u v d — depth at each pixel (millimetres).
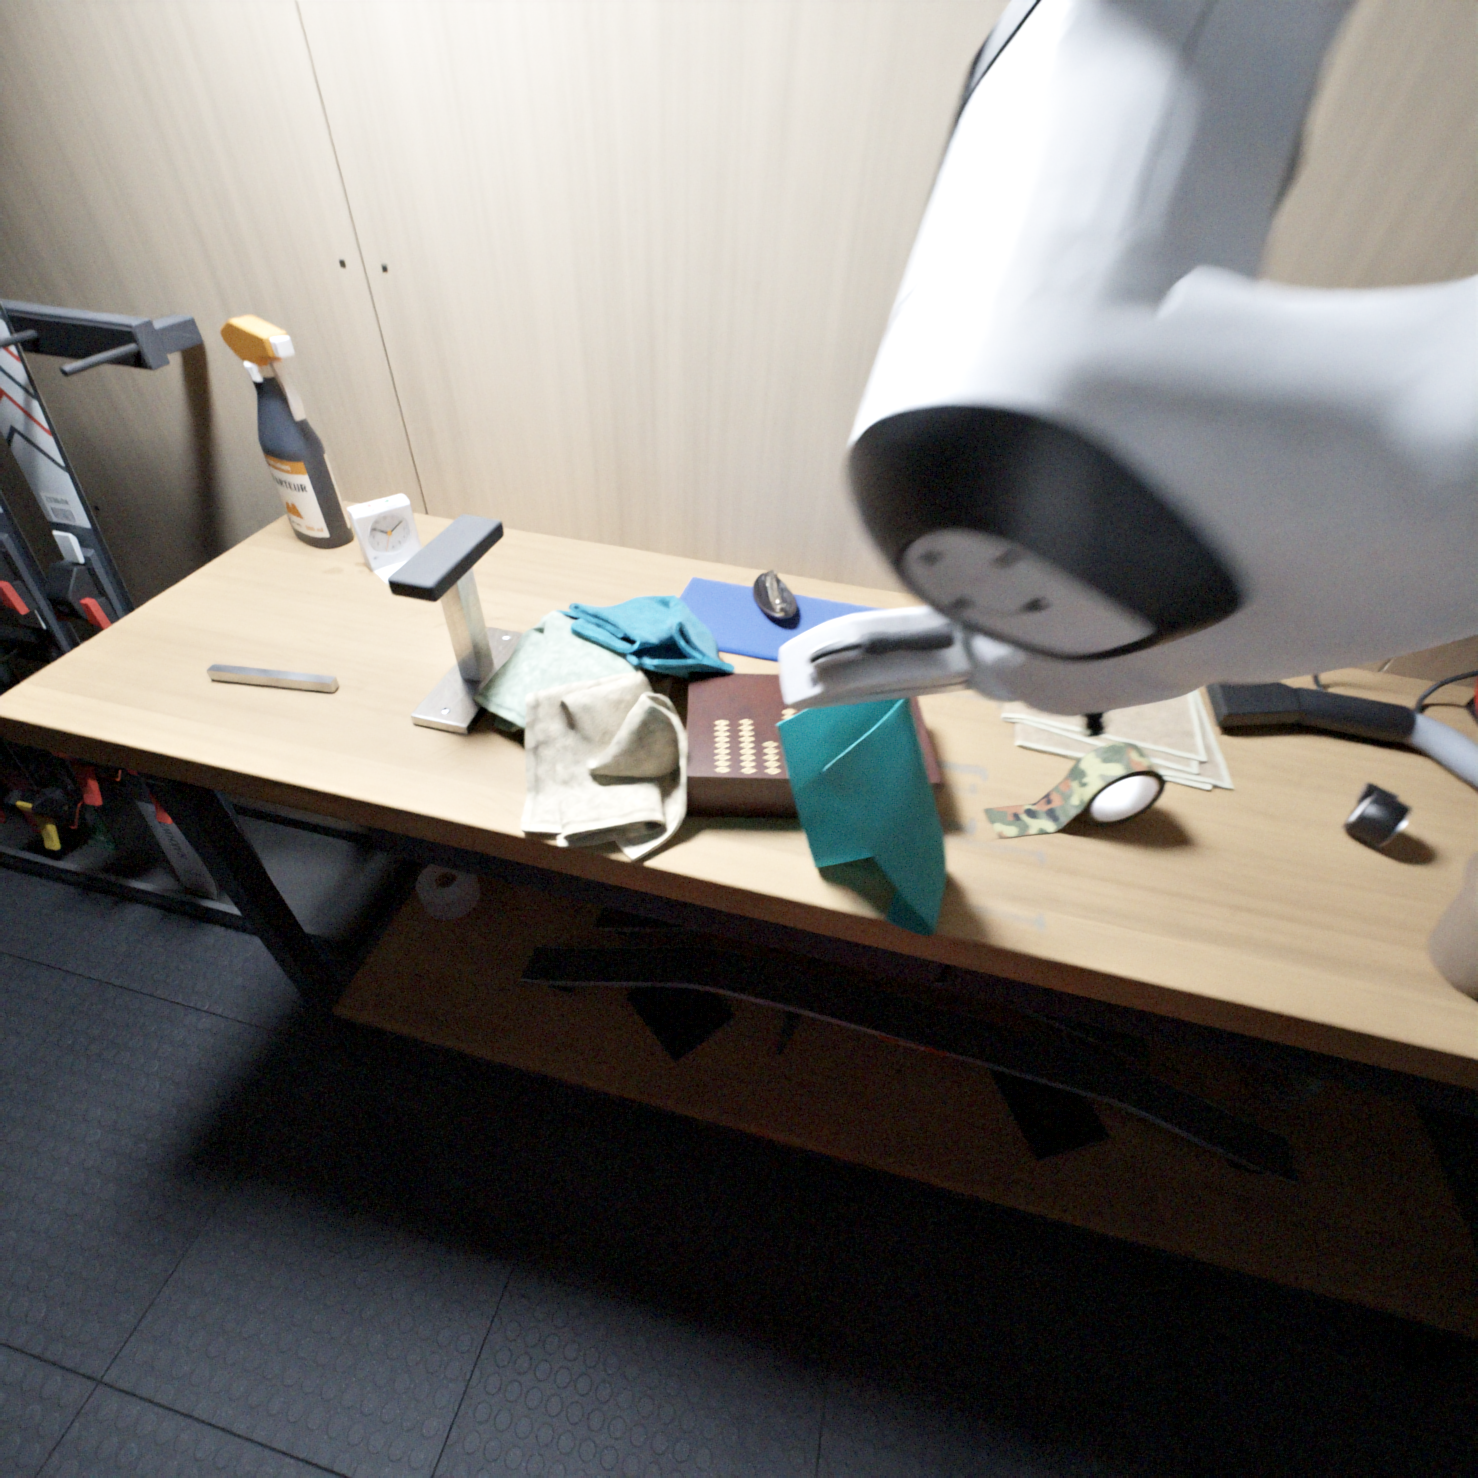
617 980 1174
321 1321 1081
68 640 1164
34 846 1629
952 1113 1123
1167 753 712
